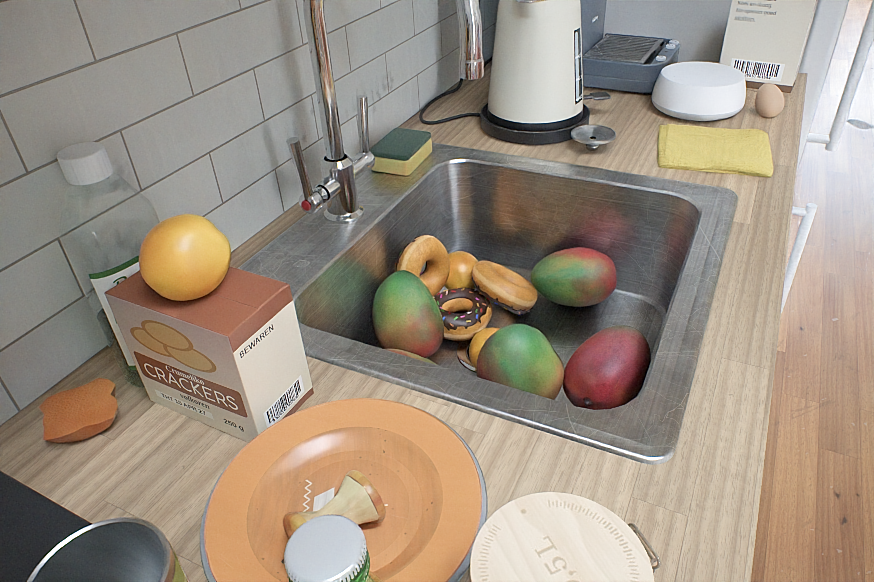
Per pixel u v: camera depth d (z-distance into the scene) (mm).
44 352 609
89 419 562
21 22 524
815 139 1344
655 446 532
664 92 1076
